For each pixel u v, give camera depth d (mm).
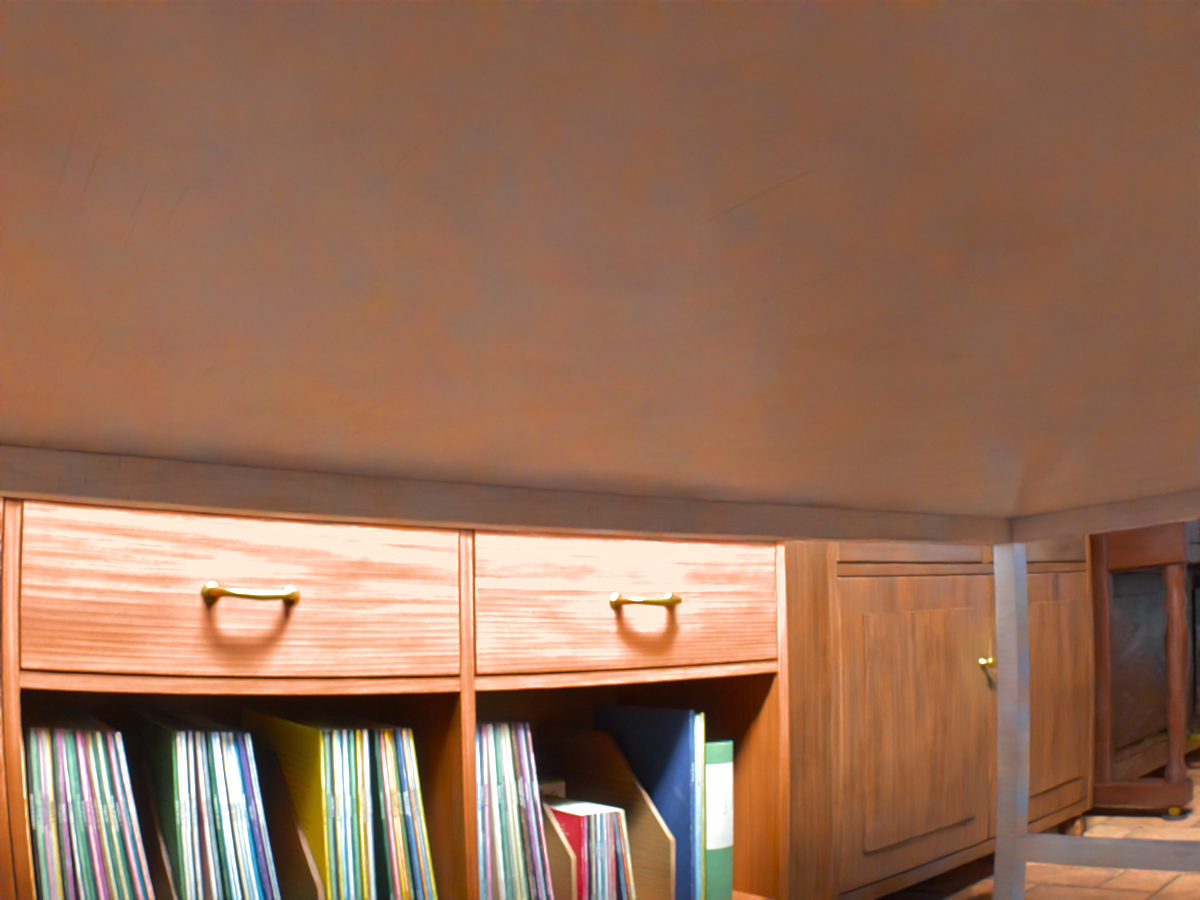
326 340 477
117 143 266
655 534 1077
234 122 262
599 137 283
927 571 1787
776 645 1477
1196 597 2769
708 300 431
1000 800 1379
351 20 218
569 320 457
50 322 427
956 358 526
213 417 641
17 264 352
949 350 510
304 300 418
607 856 1292
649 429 709
